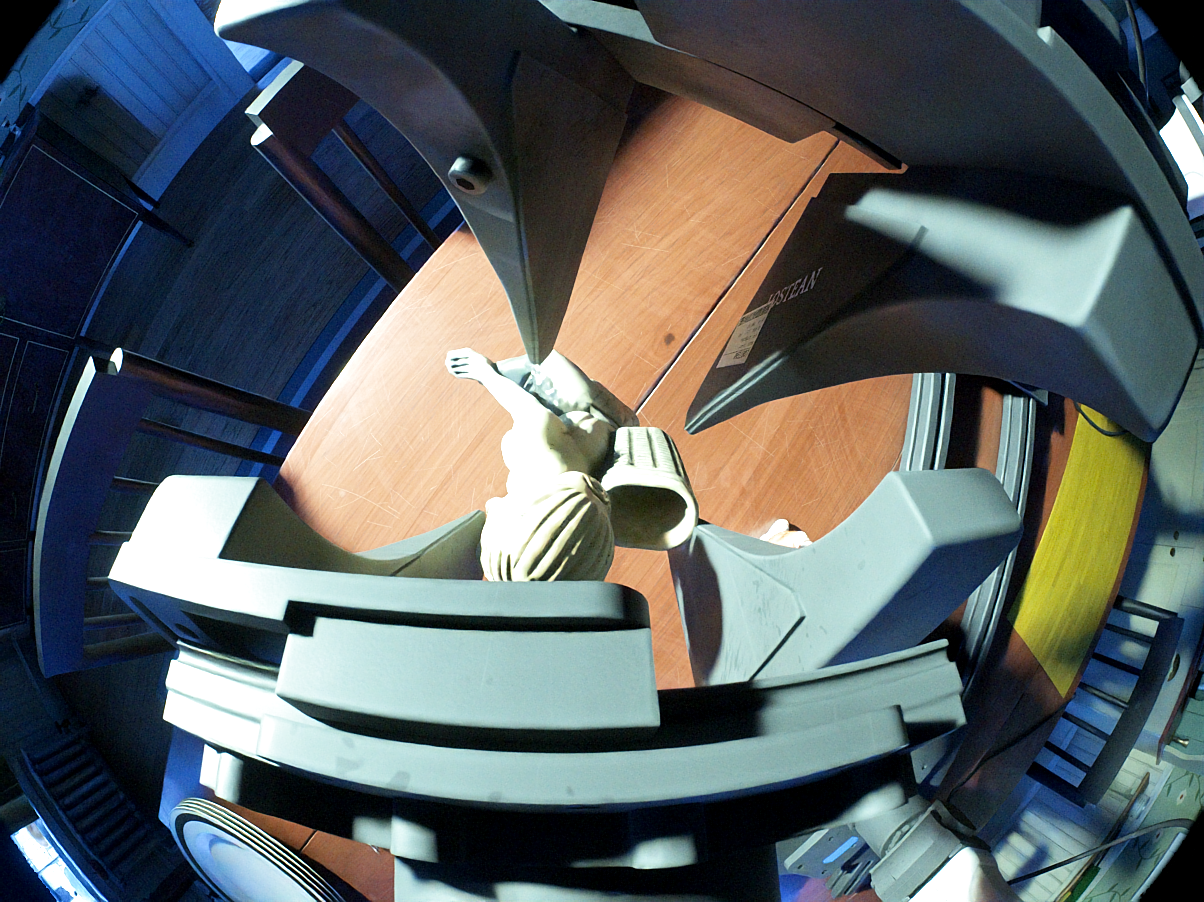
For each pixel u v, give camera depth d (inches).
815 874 11.24
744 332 4.19
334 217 13.28
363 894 11.97
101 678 37.14
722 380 4.23
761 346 3.46
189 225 40.76
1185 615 18.84
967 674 12.41
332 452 12.72
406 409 12.88
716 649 4.15
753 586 3.31
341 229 14.06
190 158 40.85
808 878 13.04
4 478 19.53
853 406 13.61
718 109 3.54
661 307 13.36
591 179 3.73
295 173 10.54
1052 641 14.01
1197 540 21.00
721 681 3.98
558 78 2.08
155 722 37.93
